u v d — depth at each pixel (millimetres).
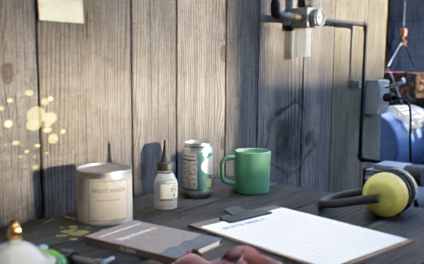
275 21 1688
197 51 1451
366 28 2001
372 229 1077
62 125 1173
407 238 1024
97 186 1062
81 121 1207
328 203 1174
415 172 1609
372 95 2143
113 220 1077
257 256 786
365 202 1126
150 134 1358
